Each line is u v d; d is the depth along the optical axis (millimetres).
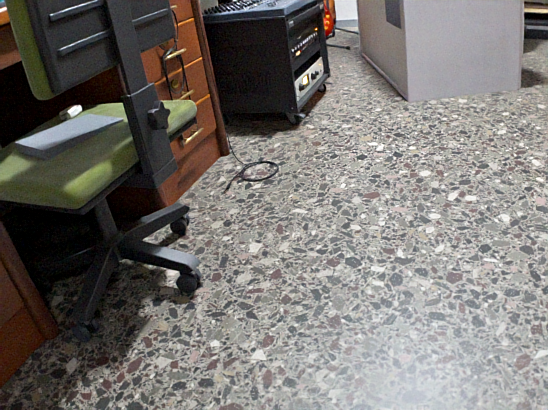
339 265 1129
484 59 1947
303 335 947
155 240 1346
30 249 1401
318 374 853
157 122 874
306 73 2039
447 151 1569
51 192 783
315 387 827
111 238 1133
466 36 1891
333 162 1617
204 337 981
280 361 895
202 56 1592
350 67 2664
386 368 838
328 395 807
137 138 889
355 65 2690
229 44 1821
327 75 2256
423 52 1924
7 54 863
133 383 887
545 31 2807
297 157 1693
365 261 1127
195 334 992
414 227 1216
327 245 1207
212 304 1071
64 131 1003
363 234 1225
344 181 1489
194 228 1374
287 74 1814
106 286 1183
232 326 1000
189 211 1466
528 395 716
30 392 881
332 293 1046
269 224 1334
